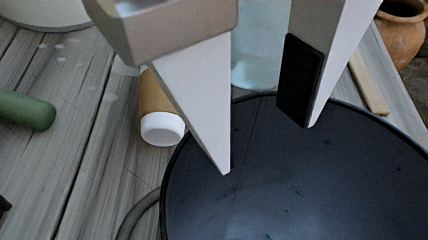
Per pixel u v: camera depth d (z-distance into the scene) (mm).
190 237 219
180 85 70
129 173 330
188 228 199
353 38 97
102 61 430
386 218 148
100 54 438
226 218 245
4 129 355
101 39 457
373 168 145
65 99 385
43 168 329
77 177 325
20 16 439
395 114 404
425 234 128
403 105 414
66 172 328
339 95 419
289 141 164
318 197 187
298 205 206
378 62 462
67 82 402
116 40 55
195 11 57
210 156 98
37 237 289
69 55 432
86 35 459
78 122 366
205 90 75
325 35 93
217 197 205
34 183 319
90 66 422
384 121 130
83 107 380
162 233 97
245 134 157
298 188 194
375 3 91
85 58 431
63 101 383
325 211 189
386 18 1139
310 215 204
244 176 195
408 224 137
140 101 339
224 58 72
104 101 388
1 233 291
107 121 369
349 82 435
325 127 149
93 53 438
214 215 228
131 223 289
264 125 154
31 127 340
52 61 423
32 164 331
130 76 416
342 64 103
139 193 318
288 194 204
